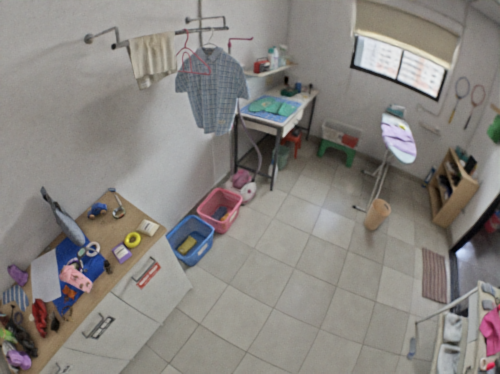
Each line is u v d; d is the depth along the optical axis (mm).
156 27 911
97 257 781
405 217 2060
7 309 445
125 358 918
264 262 1725
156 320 1146
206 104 1214
